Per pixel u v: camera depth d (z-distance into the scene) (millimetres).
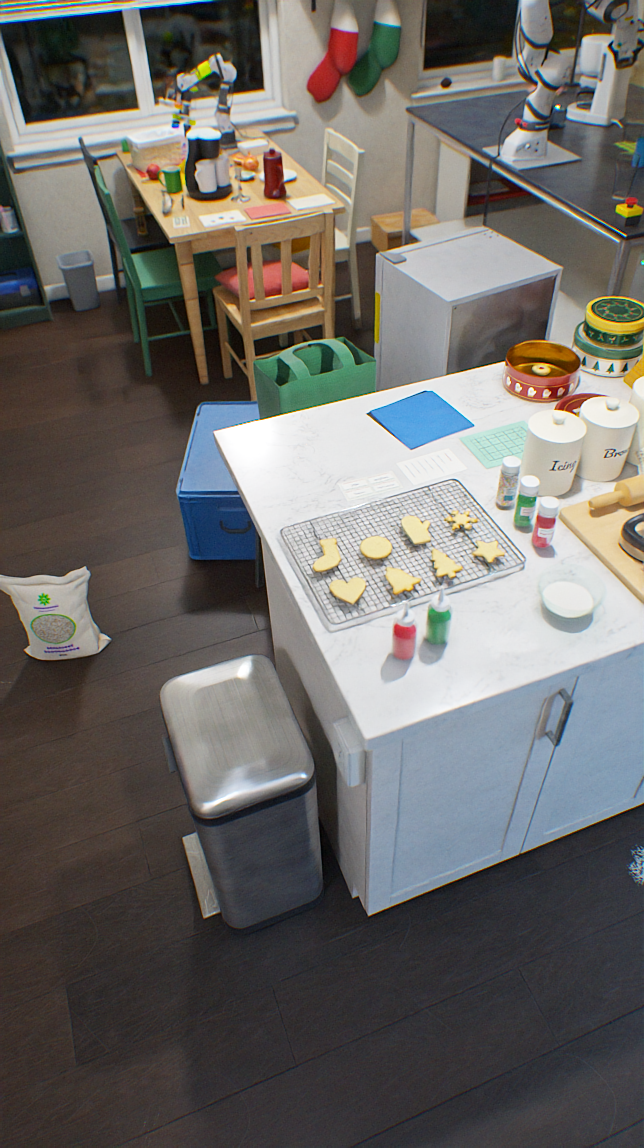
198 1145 1643
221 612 2733
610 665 1460
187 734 1617
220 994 1851
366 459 1829
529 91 4230
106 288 4612
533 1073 1715
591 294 3874
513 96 4181
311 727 1877
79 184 4207
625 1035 1761
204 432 2973
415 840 1683
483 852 1876
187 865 2080
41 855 2115
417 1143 1632
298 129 4425
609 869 2034
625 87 3716
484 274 2651
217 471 2795
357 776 1435
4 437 3555
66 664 2589
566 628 1437
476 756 1522
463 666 1383
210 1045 1775
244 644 2624
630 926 1930
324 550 1575
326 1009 1820
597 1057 1732
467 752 1497
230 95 3892
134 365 3980
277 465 1824
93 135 4151
